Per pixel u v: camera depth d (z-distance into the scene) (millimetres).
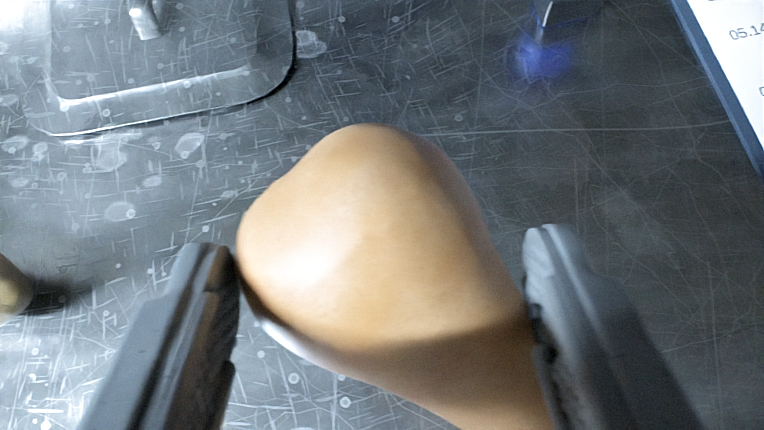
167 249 305
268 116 327
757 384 268
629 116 315
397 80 330
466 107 322
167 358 115
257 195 312
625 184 303
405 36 339
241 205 311
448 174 146
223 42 335
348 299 130
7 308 263
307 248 131
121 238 308
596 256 292
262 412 276
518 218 300
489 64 330
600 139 312
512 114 319
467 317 140
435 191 138
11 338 294
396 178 134
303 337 138
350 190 131
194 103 326
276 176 315
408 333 136
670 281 286
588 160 308
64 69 335
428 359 140
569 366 123
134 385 109
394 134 146
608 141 311
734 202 297
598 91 321
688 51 326
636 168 306
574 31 334
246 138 323
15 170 325
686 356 274
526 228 298
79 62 336
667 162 306
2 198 319
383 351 137
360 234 128
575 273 130
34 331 294
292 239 133
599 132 313
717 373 271
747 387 268
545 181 306
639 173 305
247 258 141
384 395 276
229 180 316
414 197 134
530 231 151
